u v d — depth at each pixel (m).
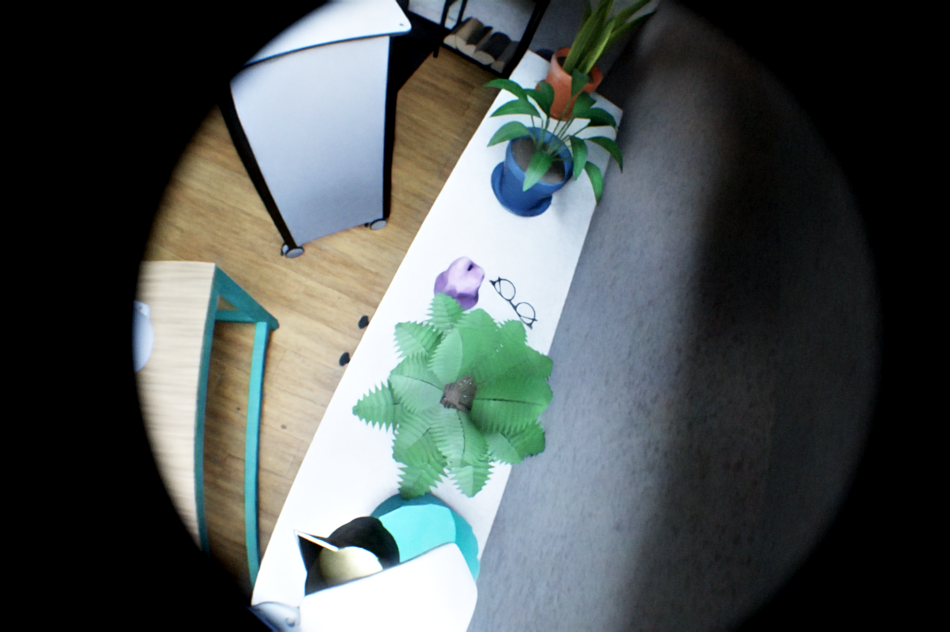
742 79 0.485
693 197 0.502
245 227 1.191
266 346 1.049
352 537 0.242
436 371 0.409
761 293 0.319
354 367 0.590
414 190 1.479
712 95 0.564
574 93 0.604
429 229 0.697
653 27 1.227
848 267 0.175
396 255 1.389
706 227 0.444
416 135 1.542
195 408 0.608
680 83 0.729
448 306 0.464
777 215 0.334
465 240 0.721
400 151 1.495
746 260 0.354
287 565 0.482
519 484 0.633
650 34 1.222
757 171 0.387
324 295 1.254
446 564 0.169
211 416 1.029
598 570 0.356
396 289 0.646
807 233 0.248
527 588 0.457
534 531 0.513
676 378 0.384
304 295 1.227
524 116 0.861
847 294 0.174
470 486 0.408
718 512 0.265
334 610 0.131
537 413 0.329
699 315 0.391
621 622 0.294
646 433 0.390
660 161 0.665
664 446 0.356
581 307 0.726
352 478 0.551
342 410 0.568
